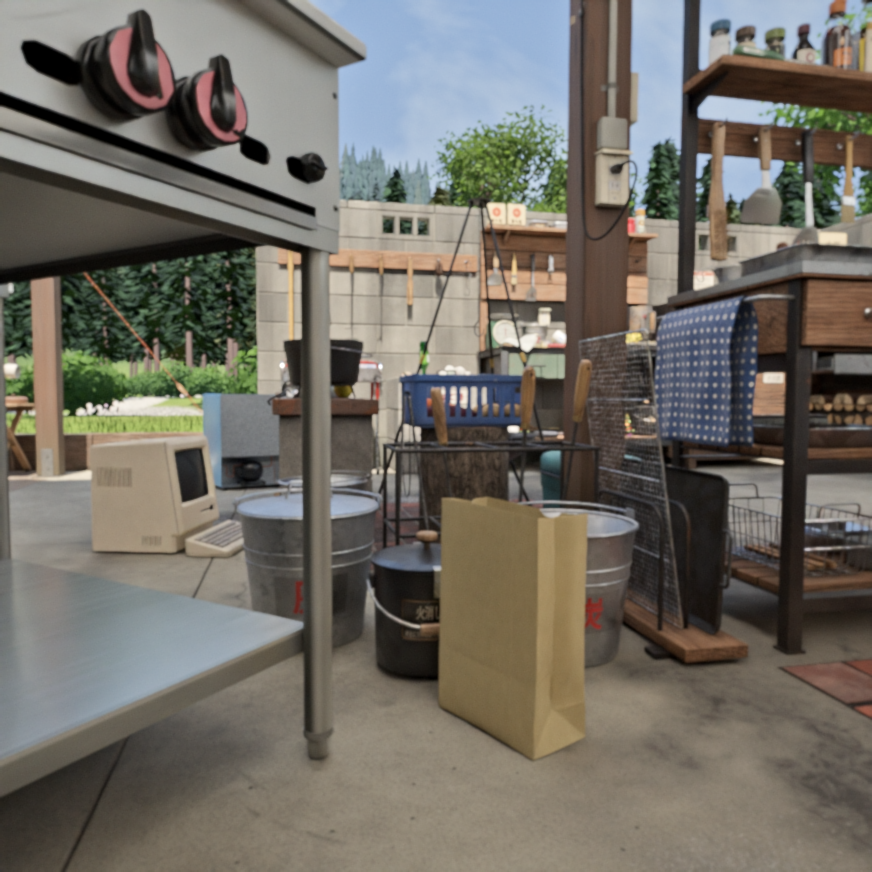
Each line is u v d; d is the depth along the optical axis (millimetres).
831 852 714
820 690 1108
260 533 1253
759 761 893
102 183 592
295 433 2105
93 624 903
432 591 1117
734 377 1352
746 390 1312
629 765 882
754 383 1300
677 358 1457
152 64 564
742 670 1191
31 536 2313
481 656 966
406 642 1129
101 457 2052
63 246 988
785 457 1266
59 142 554
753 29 1502
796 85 1529
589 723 996
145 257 1009
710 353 1344
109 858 702
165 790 823
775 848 720
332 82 853
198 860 699
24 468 4171
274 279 4503
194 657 790
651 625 1318
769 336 1311
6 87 520
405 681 1141
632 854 710
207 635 863
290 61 787
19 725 626
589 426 1547
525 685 901
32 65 724
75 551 2091
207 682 756
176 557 2017
